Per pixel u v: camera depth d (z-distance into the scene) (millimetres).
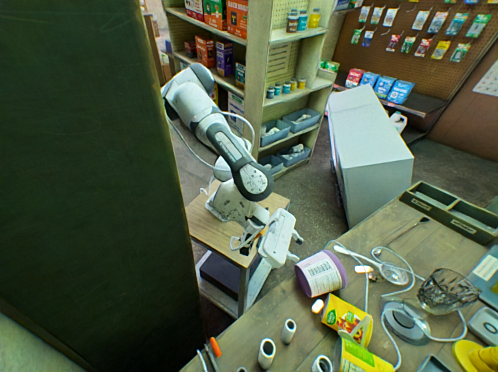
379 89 2918
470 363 669
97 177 392
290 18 1618
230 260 1069
